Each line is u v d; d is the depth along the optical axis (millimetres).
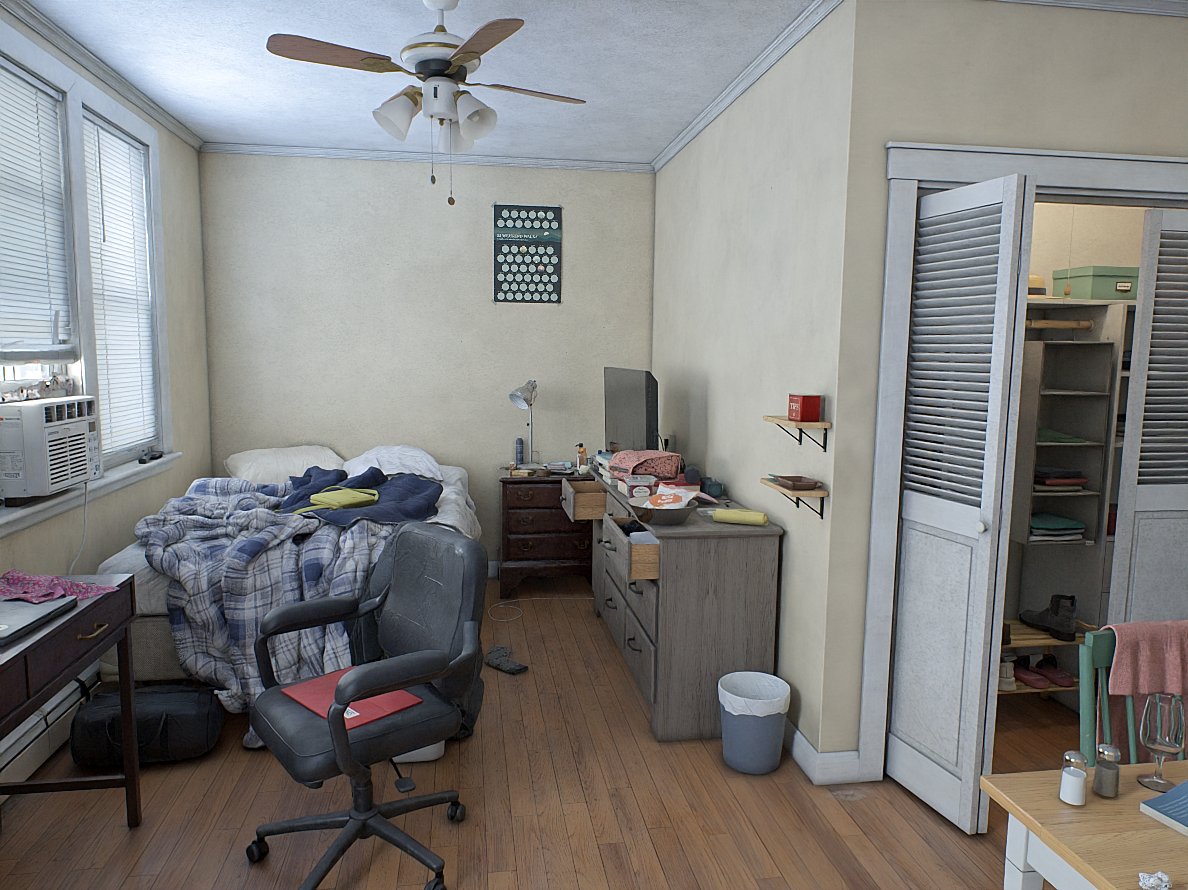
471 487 5142
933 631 2597
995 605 2394
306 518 3356
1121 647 1756
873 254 2591
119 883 2221
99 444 3345
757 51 3130
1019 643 3161
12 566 2733
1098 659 1760
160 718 2809
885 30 2510
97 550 3364
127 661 2417
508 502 4724
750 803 2653
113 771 2803
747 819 2562
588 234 5063
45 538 2949
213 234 4734
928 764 2629
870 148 2547
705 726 3083
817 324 2767
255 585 2999
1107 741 1771
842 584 2711
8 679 1771
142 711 2804
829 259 2673
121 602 2353
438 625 2312
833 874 2297
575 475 4822
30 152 2903
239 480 3789
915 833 2499
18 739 2758
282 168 4749
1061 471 3179
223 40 3085
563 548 4821
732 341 3646
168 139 4199
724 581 3025
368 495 3601
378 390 4983
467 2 2719
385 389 4989
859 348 2622
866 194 2563
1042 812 1311
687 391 4389
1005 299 2287
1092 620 3273
